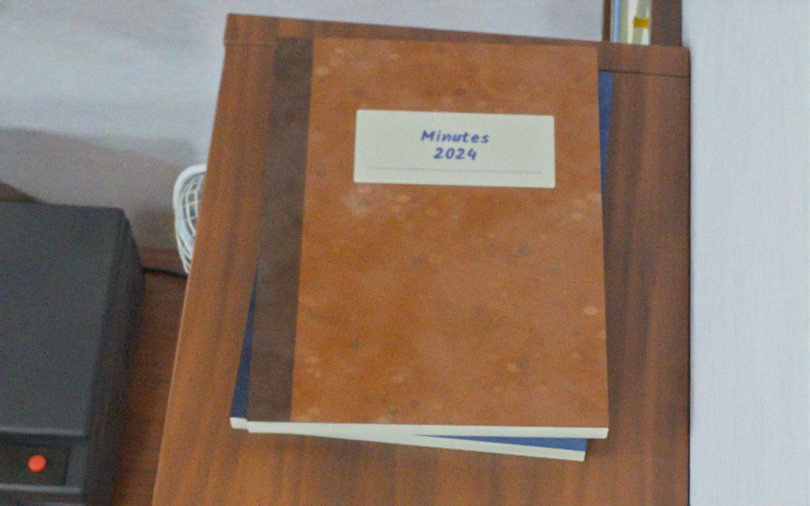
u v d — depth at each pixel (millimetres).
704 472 817
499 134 926
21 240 1946
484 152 920
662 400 887
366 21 1973
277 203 895
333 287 875
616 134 961
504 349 866
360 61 941
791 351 605
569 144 927
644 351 899
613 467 867
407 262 885
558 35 1984
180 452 853
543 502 855
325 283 876
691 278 921
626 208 939
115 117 2156
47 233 1952
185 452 853
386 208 899
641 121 967
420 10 1953
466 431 851
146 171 2260
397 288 878
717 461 775
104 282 1929
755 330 689
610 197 942
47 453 1852
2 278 1922
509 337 870
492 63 948
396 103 931
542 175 916
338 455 859
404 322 869
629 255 926
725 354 771
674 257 927
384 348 861
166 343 2096
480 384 856
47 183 2293
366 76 937
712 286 831
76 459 1855
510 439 857
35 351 1883
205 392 869
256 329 861
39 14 1982
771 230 666
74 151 2225
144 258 2148
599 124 949
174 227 2379
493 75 944
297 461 855
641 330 905
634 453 872
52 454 1852
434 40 982
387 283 879
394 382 853
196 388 870
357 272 880
